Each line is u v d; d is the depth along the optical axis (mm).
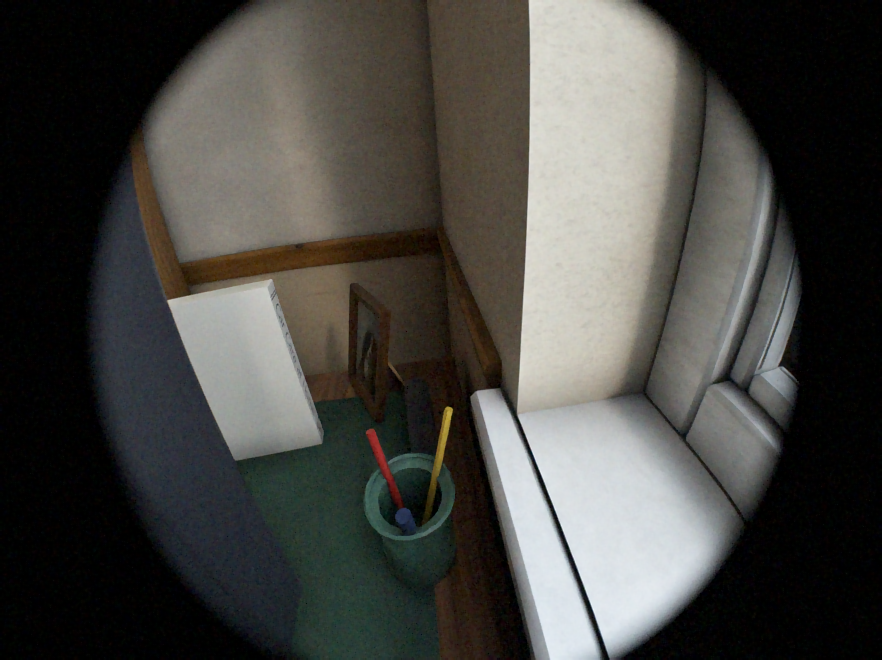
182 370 114
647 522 179
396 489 294
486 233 309
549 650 130
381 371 443
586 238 203
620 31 148
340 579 294
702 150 178
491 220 283
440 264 826
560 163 180
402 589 284
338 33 574
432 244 790
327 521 348
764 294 164
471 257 411
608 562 163
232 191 687
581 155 178
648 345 251
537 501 201
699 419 207
